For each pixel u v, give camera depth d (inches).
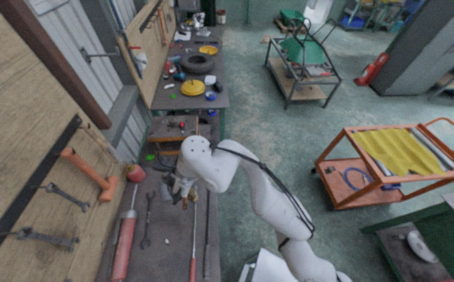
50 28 27.01
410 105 121.65
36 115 19.74
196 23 97.85
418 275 52.10
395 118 111.14
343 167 74.81
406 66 107.72
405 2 221.60
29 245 18.39
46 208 20.40
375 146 53.98
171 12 93.58
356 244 62.48
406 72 110.02
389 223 54.51
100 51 39.01
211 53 83.57
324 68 100.40
